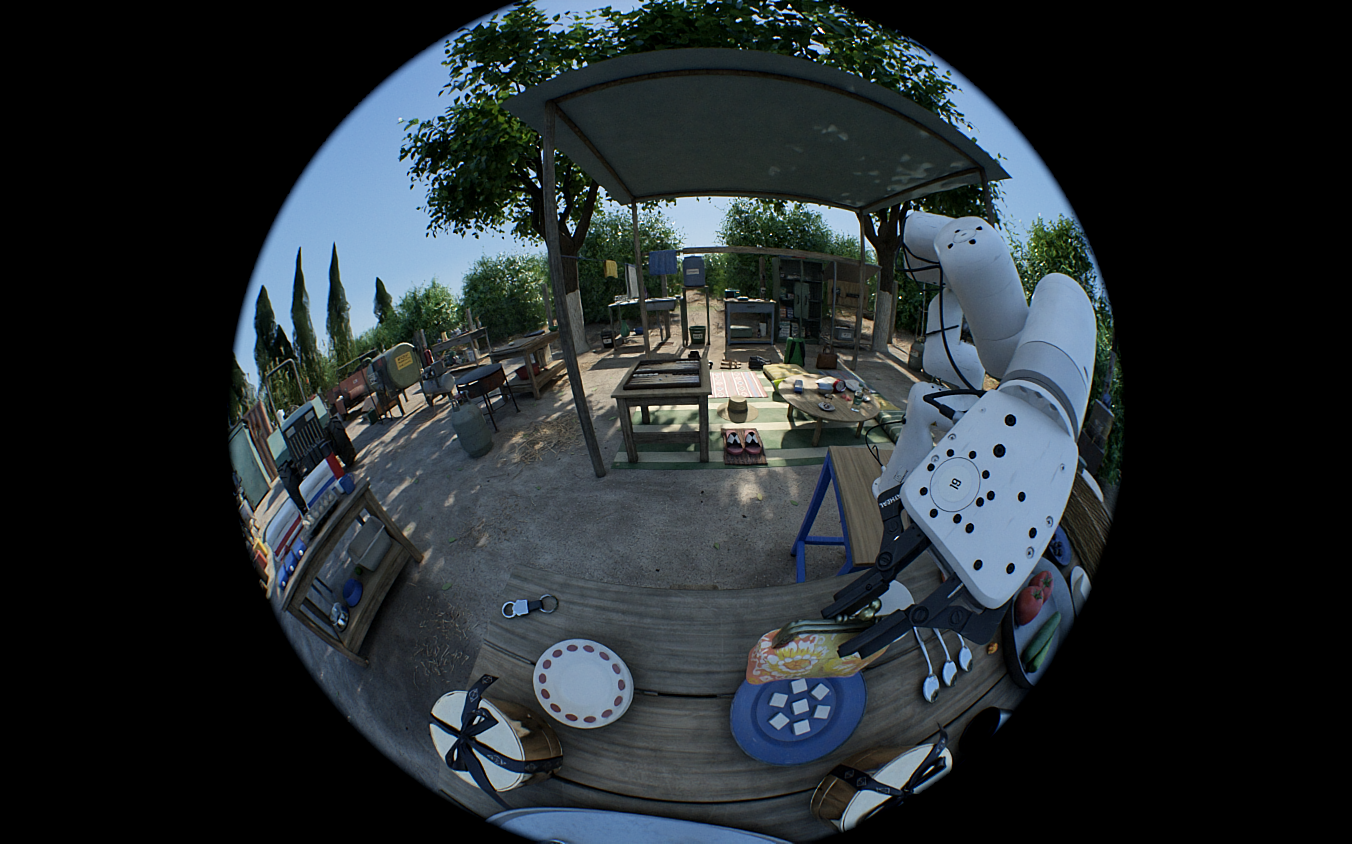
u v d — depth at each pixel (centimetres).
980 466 6.9
